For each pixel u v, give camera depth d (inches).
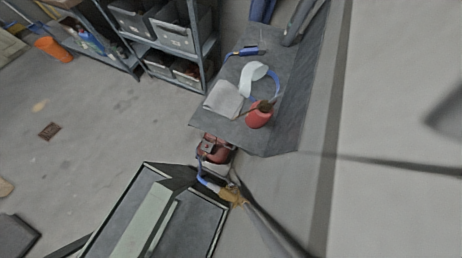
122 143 53.98
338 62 7.98
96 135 55.48
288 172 8.10
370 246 3.13
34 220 43.61
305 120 8.85
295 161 7.87
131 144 53.77
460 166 2.43
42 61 73.46
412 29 4.42
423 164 2.88
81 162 51.05
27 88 65.89
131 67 59.60
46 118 58.96
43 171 49.84
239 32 41.28
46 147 53.58
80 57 74.47
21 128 57.09
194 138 54.56
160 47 42.05
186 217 18.41
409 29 4.52
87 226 42.83
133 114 59.38
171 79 61.36
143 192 19.71
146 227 10.09
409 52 4.19
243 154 30.05
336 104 6.51
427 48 3.75
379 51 5.35
